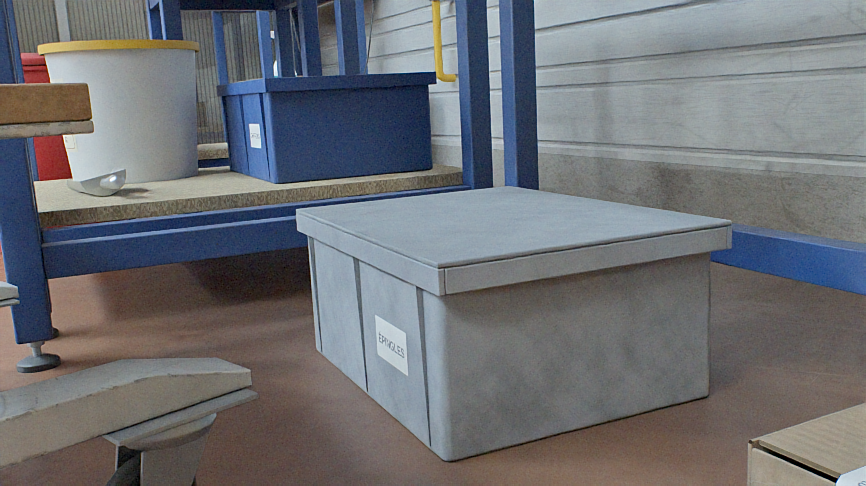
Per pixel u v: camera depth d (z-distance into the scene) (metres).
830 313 1.052
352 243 0.808
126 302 1.310
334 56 3.858
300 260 1.576
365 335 0.826
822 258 0.759
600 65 2.049
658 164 1.891
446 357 0.664
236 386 0.575
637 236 0.708
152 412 0.532
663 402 0.770
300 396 0.854
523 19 1.192
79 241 0.998
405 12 3.078
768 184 1.611
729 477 0.636
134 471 0.540
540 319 0.697
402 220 0.853
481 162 1.358
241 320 1.164
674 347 0.765
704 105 1.739
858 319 1.021
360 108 1.376
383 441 0.732
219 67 3.854
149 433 0.515
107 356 1.030
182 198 1.205
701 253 0.762
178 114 1.512
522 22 1.192
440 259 0.643
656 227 0.734
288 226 1.094
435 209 0.921
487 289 0.671
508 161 1.243
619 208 0.856
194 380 0.551
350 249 0.816
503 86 1.229
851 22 1.410
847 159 1.456
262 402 0.843
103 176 1.282
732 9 1.640
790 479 0.426
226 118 1.615
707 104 1.731
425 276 0.653
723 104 1.690
